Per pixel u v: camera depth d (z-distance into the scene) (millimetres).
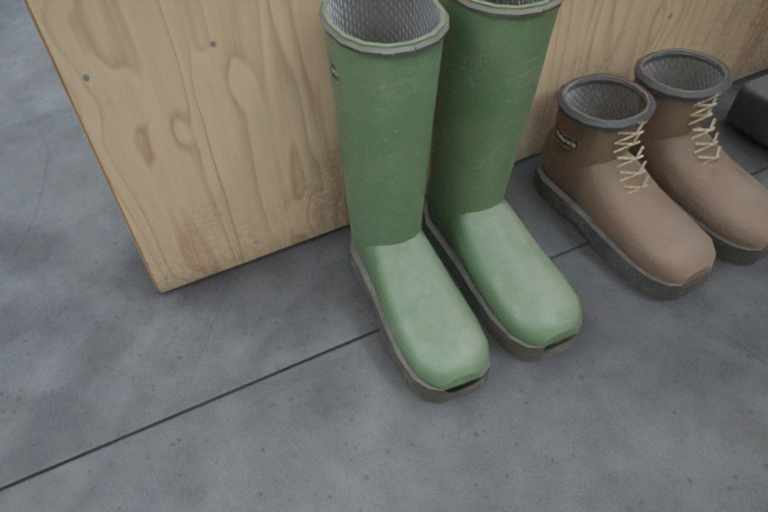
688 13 937
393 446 709
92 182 1065
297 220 890
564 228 914
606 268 859
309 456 708
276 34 681
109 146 689
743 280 828
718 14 968
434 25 600
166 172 743
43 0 562
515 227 792
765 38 1062
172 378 791
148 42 628
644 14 899
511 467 683
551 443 698
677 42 973
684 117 840
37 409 776
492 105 661
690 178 854
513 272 765
